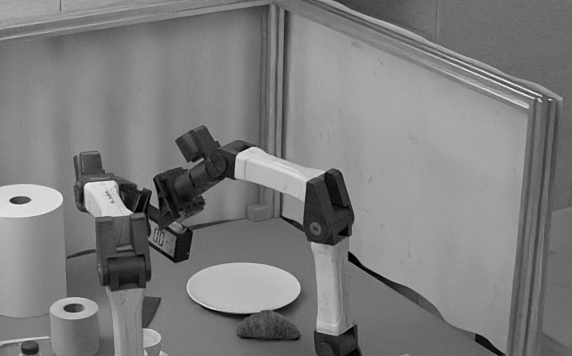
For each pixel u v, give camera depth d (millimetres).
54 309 3132
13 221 3215
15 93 3415
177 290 3462
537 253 2991
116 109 3585
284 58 3757
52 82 3442
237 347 3203
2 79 3383
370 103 3466
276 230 3805
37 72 3418
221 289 3459
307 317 3346
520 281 3028
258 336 3226
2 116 3415
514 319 3058
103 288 3460
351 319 2897
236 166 2891
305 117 3712
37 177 3519
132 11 3436
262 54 3731
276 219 3872
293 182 2826
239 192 3843
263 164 2861
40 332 3241
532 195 2932
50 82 3439
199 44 3647
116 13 3414
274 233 3787
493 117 3089
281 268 3590
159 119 3638
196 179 2971
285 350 3196
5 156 3456
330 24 3441
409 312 3380
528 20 4346
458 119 3183
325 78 3615
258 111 3804
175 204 3010
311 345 3220
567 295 3520
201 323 3306
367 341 3242
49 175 3521
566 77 4520
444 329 3302
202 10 3543
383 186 3496
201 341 3225
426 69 3156
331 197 2838
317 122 3670
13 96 3415
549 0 4369
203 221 3837
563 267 3673
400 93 3375
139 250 2605
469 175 3190
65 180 3554
